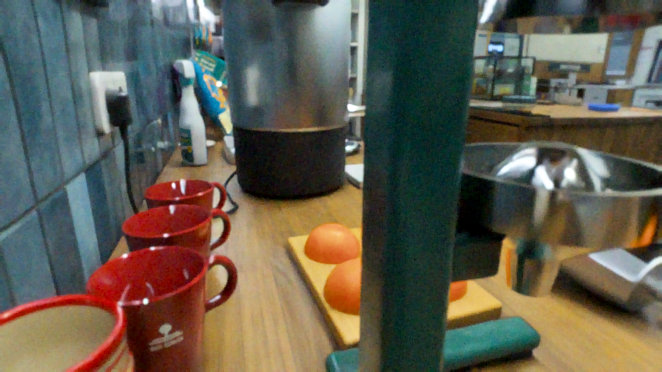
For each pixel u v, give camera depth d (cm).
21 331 19.8
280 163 69.4
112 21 58.8
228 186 81.5
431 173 15.8
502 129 204.7
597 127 201.5
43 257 32.2
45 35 35.2
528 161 19.1
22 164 29.8
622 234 15.1
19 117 30.0
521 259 20.6
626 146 211.2
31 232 30.5
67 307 20.9
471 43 14.8
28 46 31.8
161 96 103.1
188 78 95.9
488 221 17.4
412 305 17.5
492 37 480.3
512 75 502.6
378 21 15.9
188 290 25.4
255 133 68.9
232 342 34.3
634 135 210.6
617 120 201.5
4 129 27.6
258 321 37.2
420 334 18.1
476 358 29.9
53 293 33.4
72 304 20.9
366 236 19.2
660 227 15.6
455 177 16.2
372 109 17.2
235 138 74.0
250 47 64.5
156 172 88.2
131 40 71.6
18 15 30.8
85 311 21.0
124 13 66.9
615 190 21.5
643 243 15.6
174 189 50.0
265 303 40.1
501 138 206.0
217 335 35.3
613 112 221.9
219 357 32.5
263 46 63.6
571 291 41.8
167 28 125.5
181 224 41.0
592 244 15.4
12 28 29.7
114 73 55.2
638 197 14.6
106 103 50.3
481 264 18.7
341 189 79.1
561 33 21.6
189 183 50.5
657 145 217.6
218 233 57.6
